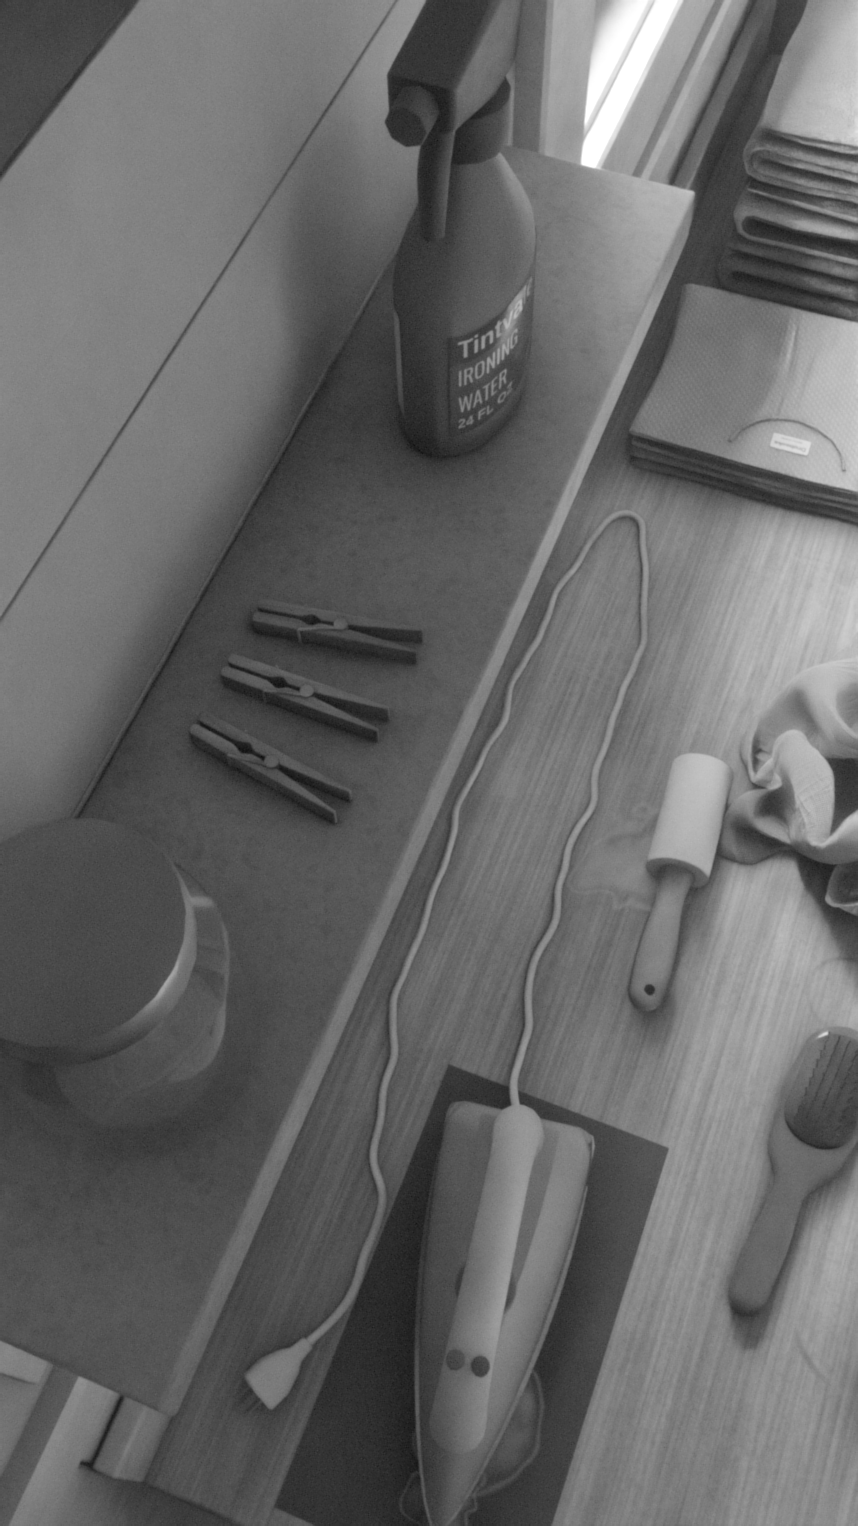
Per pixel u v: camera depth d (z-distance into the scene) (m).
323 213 0.614
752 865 1.187
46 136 0.404
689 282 1.507
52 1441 0.755
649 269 0.709
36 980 0.420
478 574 0.623
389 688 0.596
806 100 1.334
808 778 1.148
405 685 0.597
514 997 1.136
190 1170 0.503
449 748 0.583
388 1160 1.077
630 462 1.393
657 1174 1.068
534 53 0.800
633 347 0.702
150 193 0.470
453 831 1.200
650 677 1.276
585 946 1.156
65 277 0.437
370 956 0.560
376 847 0.561
